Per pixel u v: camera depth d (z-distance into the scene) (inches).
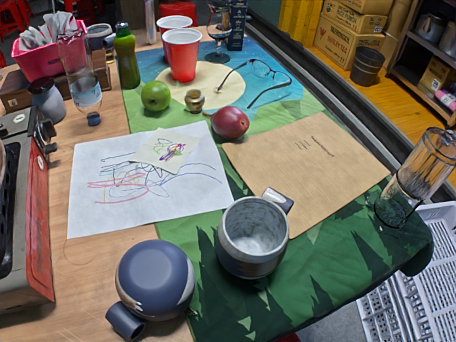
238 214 15.46
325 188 19.06
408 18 59.28
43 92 19.79
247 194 18.57
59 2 130.31
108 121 22.73
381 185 19.70
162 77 27.57
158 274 11.23
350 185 19.37
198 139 21.45
